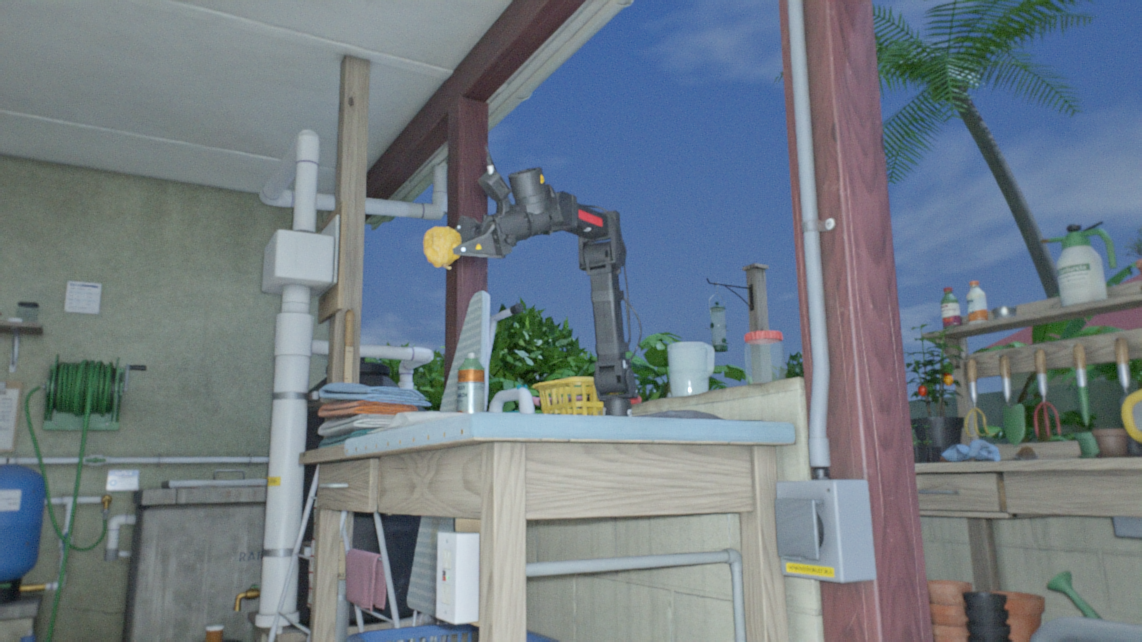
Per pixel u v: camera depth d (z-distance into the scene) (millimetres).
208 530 3404
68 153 3967
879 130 1481
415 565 2612
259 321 4406
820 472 1332
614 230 1736
